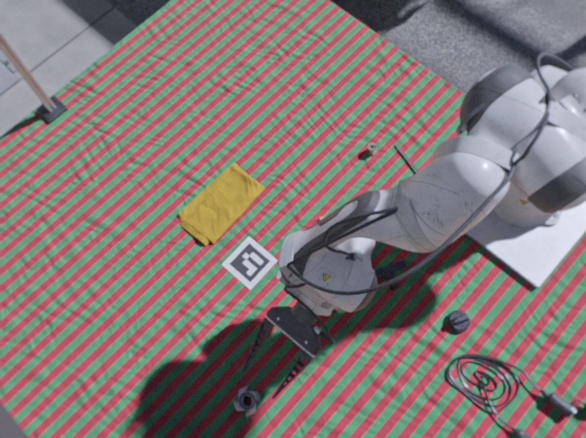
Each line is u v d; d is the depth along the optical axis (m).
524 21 2.551
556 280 1.291
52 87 2.527
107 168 1.452
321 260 0.957
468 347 1.243
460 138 0.761
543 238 1.313
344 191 1.398
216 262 1.342
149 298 1.316
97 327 1.296
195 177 1.431
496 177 0.739
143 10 2.673
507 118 0.754
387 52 1.551
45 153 1.477
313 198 1.395
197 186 1.421
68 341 1.286
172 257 1.352
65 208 1.414
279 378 1.234
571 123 0.744
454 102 1.481
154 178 1.435
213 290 1.316
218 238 1.360
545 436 1.169
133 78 1.555
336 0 2.646
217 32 1.603
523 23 2.547
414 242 0.821
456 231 0.731
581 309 1.264
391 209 0.808
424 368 1.230
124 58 1.582
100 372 1.257
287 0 1.636
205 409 1.217
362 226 0.836
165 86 1.541
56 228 1.394
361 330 1.266
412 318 1.271
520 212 1.286
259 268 1.331
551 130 0.737
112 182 1.436
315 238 0.923
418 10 2.602
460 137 0.761
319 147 1.449
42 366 1.268
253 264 1.336
